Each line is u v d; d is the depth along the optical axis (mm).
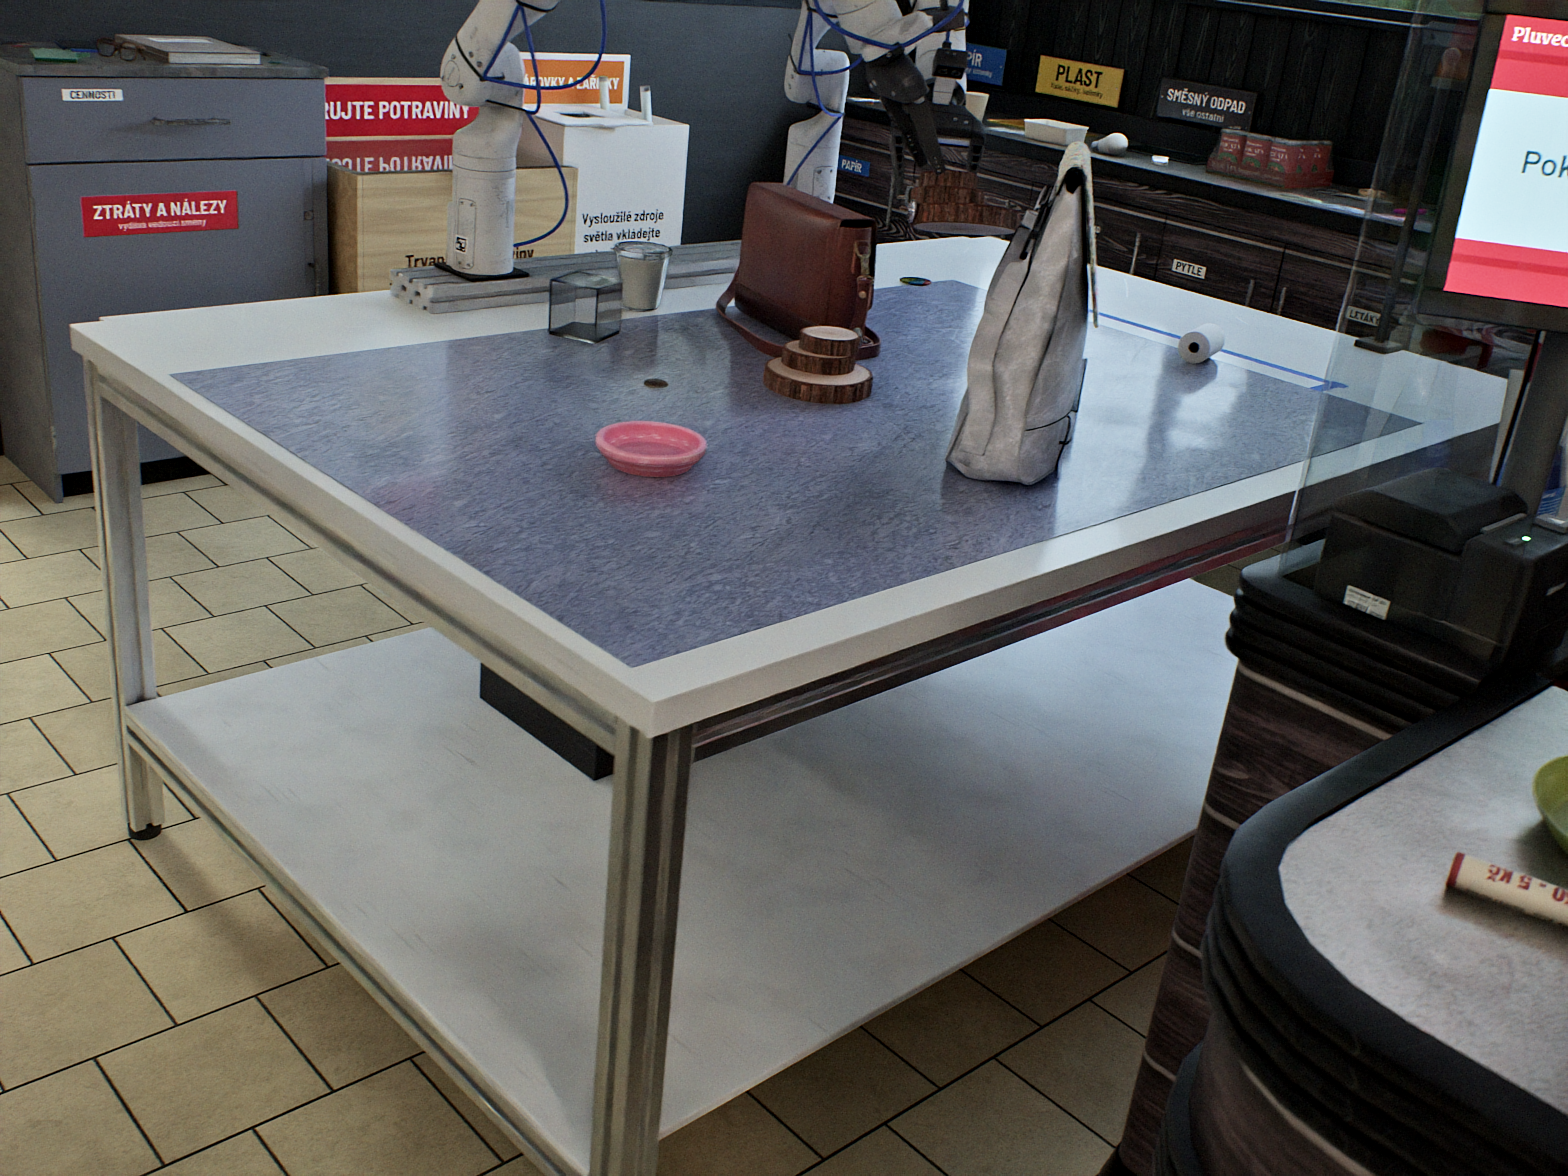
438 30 4032
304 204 3558
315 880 1876
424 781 2105
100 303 3328
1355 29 4043
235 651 2889
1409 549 1434
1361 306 3708
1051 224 1666
